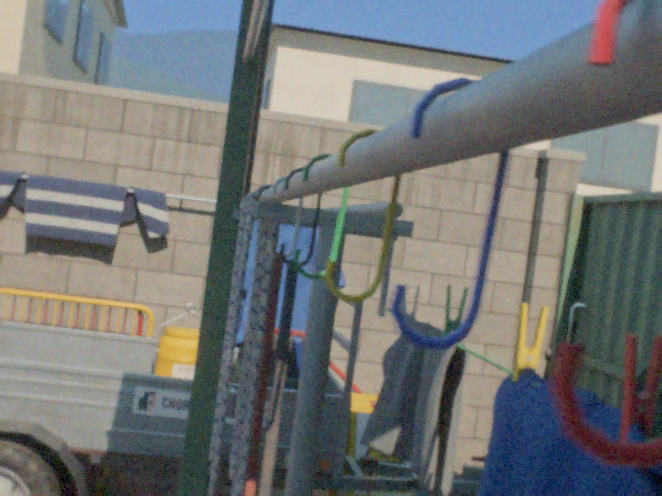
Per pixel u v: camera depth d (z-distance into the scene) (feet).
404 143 1.497
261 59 10.178
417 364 3.942
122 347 18.227
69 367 14.003
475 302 1.313
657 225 17.040
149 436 14.177
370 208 5.535
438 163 1.433
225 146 10.036
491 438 2.844
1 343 17.971
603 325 18.940
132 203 19.682
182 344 17.225
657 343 2.025
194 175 20.006
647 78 0.684
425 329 3.955
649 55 0.663
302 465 4.940
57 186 19.308
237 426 7.330
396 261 20.537
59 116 19.666
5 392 13.917
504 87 0.985
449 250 20.663
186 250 20.024
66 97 19.673
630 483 2.021
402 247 20.544
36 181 19.272
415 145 1.430
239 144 10.052
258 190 5.752
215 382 10.082
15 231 19.621
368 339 20.507
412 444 3.949
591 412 2.182
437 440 3.530
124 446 14.139
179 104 19.937
